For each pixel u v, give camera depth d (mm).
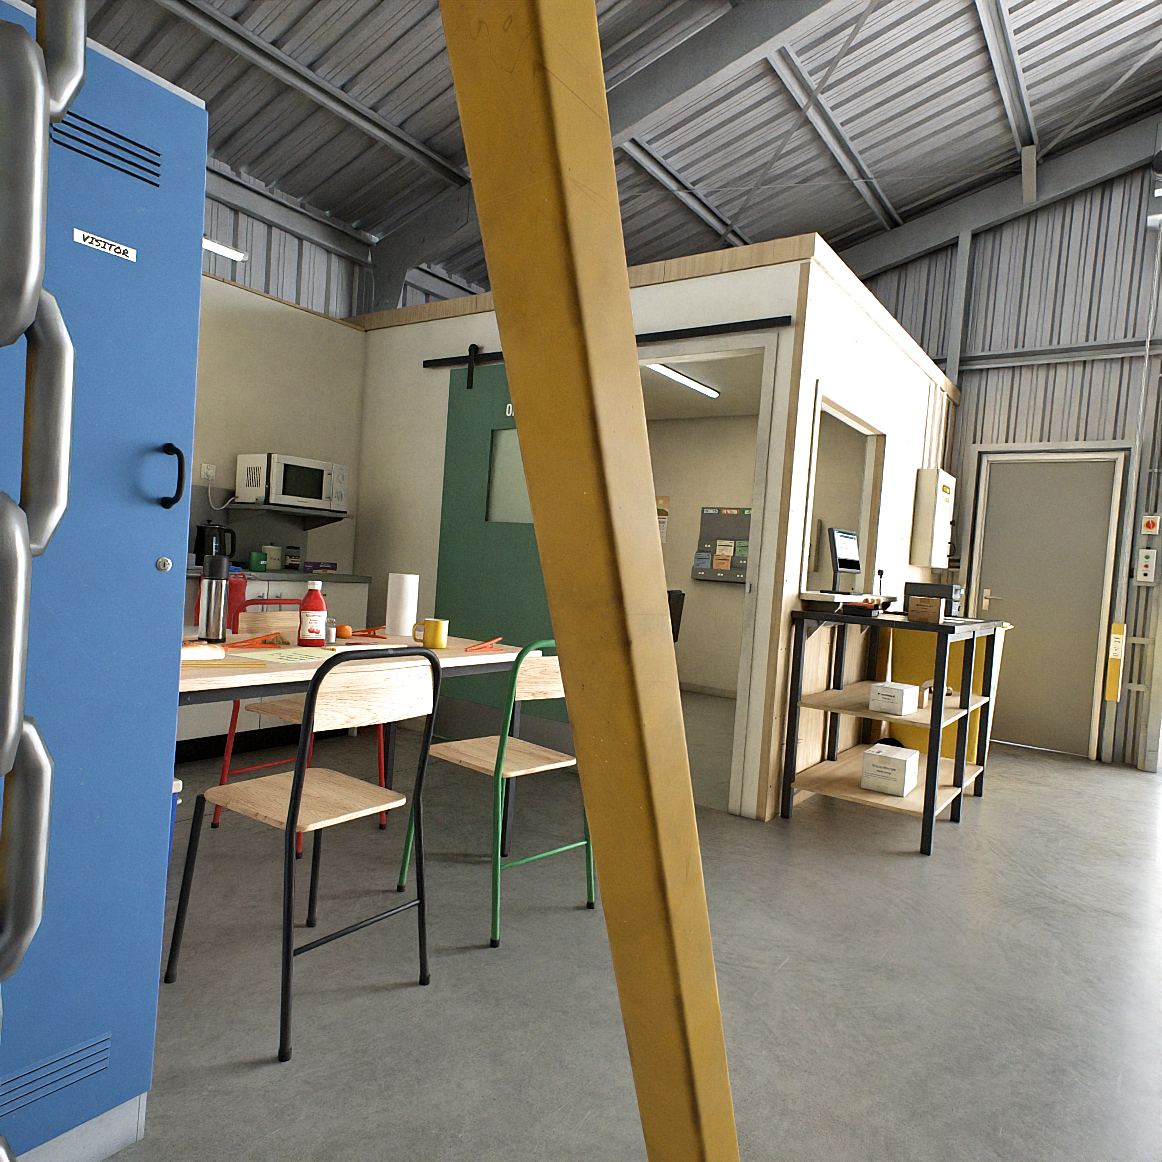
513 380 330
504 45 279
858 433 6226
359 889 2505
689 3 3885
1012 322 5772
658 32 4027
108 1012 1354
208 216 4456
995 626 3977
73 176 1218
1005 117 5130
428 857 2801
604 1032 1841
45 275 1197
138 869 1373
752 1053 1806
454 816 3252
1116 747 5379
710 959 445
